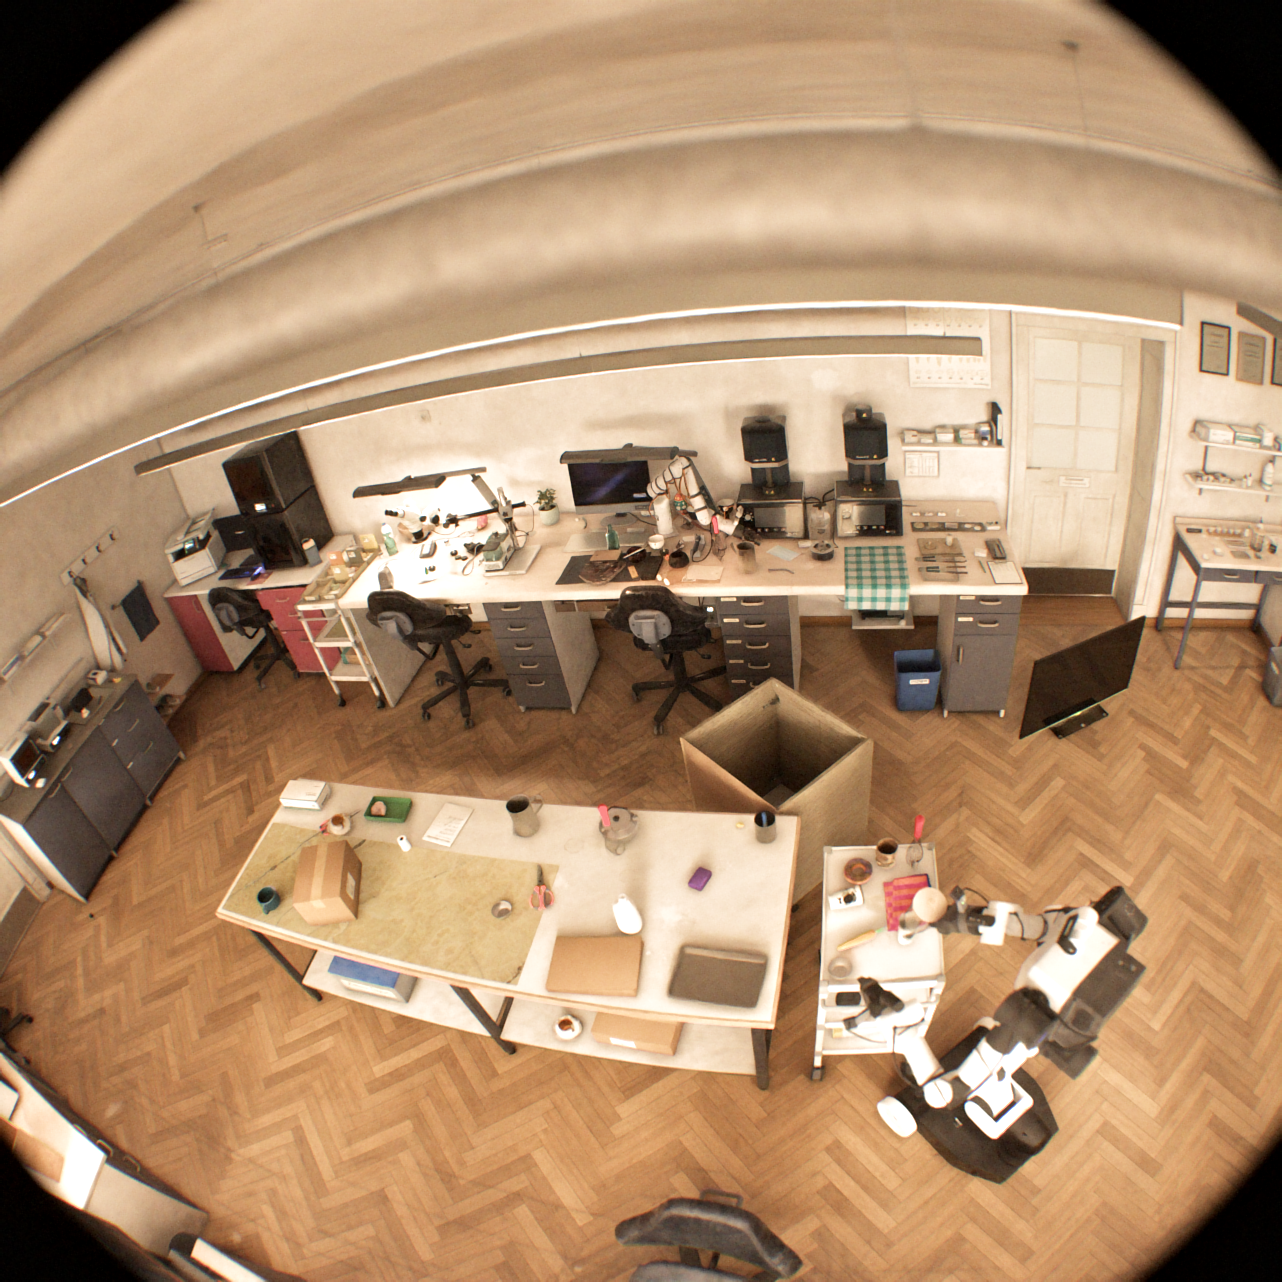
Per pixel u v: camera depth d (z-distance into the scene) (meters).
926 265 0.487
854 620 4.656
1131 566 4.299
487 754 4.609
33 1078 2.343
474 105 1.312
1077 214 0.395
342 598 4.609
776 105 2.313
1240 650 3.952
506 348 4.303
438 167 2.649
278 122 0.835
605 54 1.026
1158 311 0.990
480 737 4.751
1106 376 3.790
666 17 0.789
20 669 3.785
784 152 0.444
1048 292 1.052
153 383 0.665
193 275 3.381
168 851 4.274
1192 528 3.727
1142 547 4.068
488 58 0.875
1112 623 4.486
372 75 0.768
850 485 4.129
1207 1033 2.143
